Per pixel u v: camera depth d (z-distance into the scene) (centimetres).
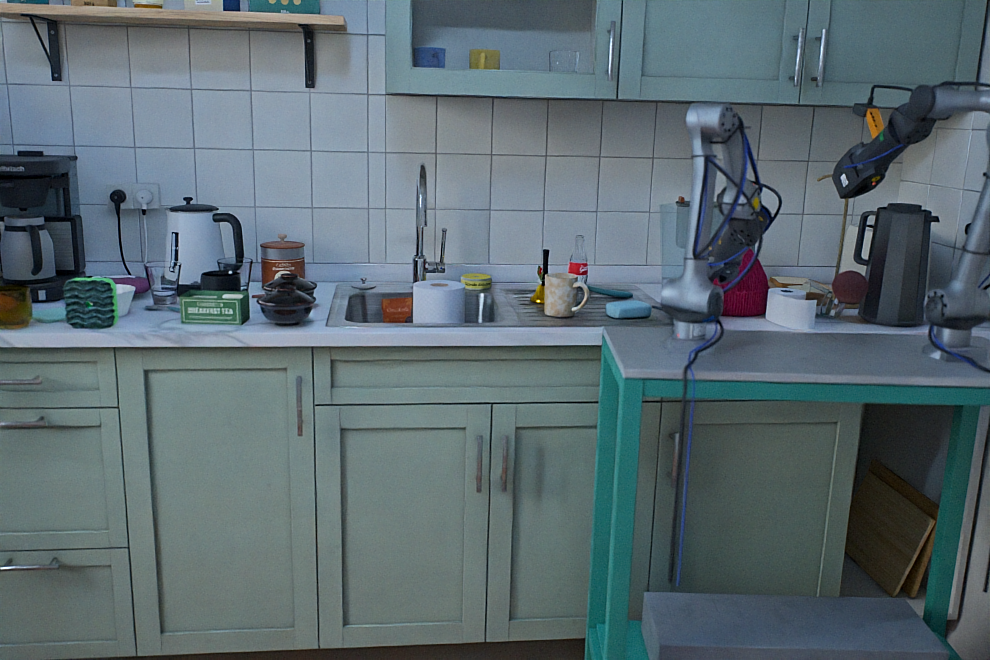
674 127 258.1
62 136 240.5
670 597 209.3
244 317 205.6
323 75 244.3
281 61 242.3
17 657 212.0
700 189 178.3
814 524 228.2
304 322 207.9
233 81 242.1
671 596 209.7
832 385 170.8
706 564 227.5
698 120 175.6
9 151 239.9
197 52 239.4
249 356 201.6
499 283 259.9
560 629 226.2
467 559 219.0
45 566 203.2
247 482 209.2
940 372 173.8
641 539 222.9
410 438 211.1
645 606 208.9
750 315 226.1
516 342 204.4
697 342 180.9
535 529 220.0
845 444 223.1
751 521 226.1
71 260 235.5
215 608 215.5
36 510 205.2
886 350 189.1
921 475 253.9
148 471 205.1
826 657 191.2
